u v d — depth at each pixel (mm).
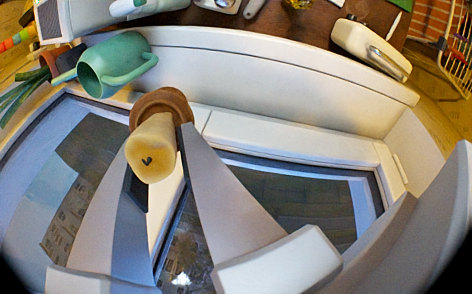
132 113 82
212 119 277
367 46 209
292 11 318
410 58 607
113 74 204
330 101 281
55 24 137
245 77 292
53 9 118
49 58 231
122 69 221
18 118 201
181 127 66
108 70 194
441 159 100
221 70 293
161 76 327
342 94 264
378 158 223
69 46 302
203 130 258
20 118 210
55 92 334
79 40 295
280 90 293
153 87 352
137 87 362
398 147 237
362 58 239
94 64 176
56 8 117
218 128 262
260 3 298
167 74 321
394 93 221
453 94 243
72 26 150
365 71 221
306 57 241
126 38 232
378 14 239
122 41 222
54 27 141
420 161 157
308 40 354
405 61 195
